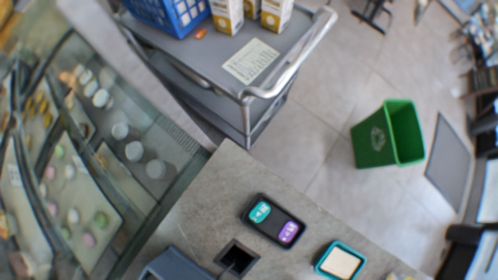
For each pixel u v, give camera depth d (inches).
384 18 69.48
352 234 13.94
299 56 17.15
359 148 48.41
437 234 43.01
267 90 16.15
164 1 15.17
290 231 13.88
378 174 50.19
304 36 21.31
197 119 54.33
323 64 59.81
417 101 57.28
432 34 70.78
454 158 50.70
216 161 15.65
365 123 44.34
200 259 13.42
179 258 12.22
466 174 48.48
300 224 14.12
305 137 53.15
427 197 47.42
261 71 20.55
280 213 14.42
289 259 13.50
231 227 14.24
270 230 14.06
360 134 47.43
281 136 53.18
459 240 33.62
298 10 23.52
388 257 13.04
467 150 51.51
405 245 43.33
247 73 20.48
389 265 12.77
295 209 14.65
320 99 56.30
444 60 65.47
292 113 54.99
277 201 14.83
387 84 58.63
